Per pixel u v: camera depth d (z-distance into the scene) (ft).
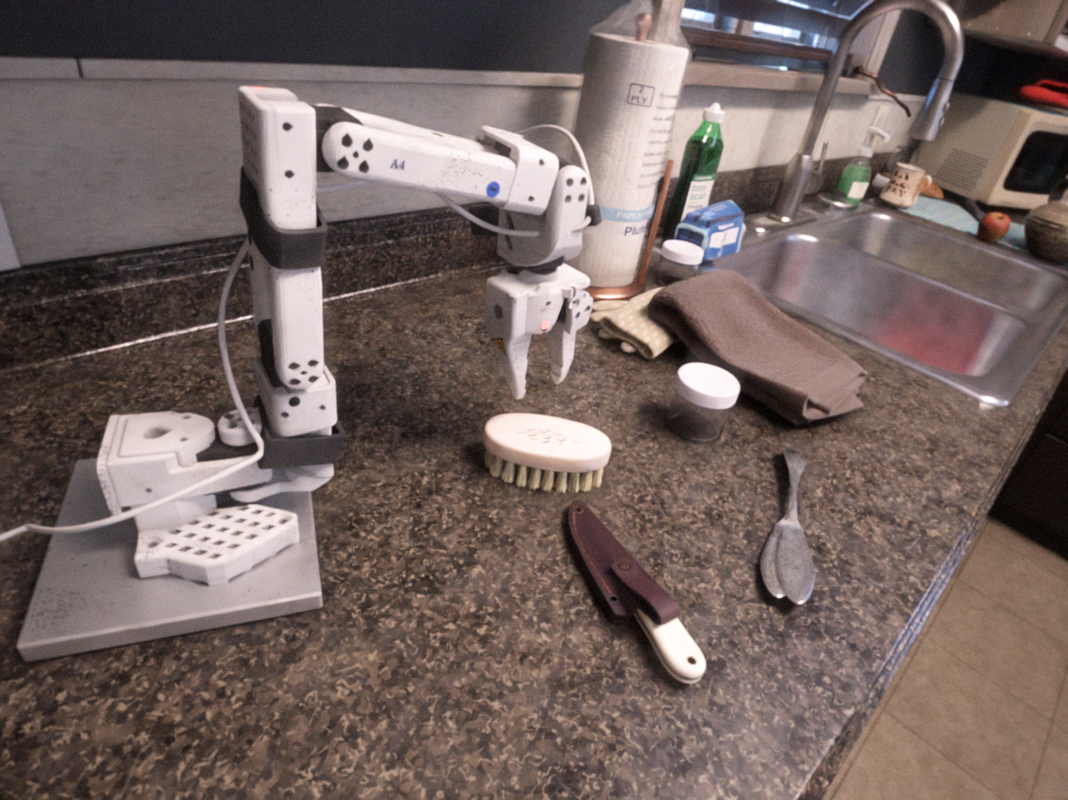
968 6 4.646
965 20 4.687
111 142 1.594
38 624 1.025
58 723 0.949
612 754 1.039
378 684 1.084
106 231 1.686
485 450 1.668
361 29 1.918
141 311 1.808
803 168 3.785
